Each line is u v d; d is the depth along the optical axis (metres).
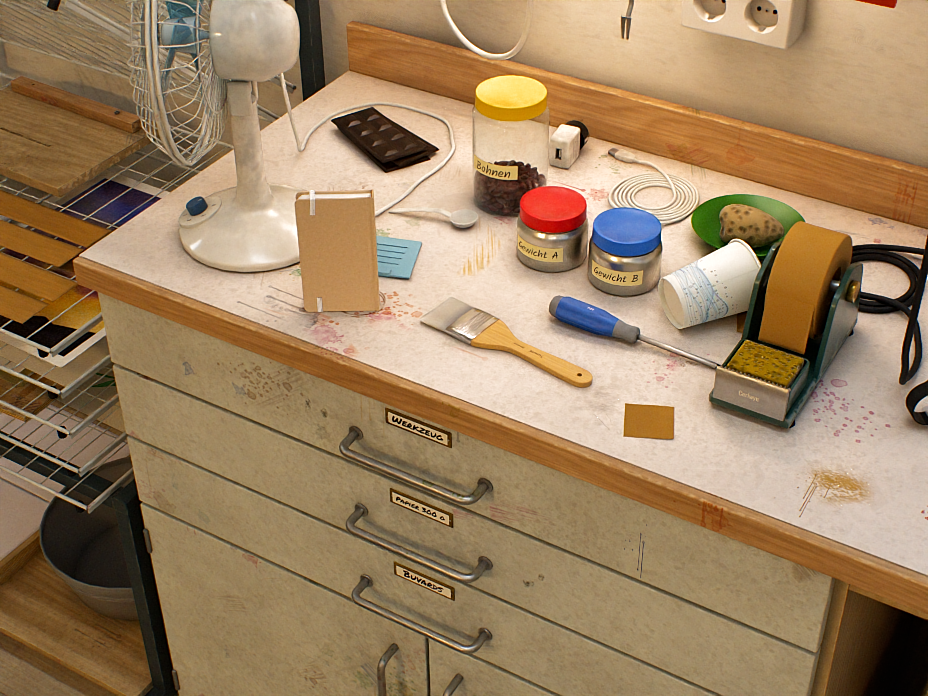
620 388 1.413
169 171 2.345
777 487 1.296
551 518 1.422
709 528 1.298
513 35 1.838
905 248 1.587
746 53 1.676
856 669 1.554
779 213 1.640
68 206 2.000
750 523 1.268
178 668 2.018
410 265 1.583
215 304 1.534
